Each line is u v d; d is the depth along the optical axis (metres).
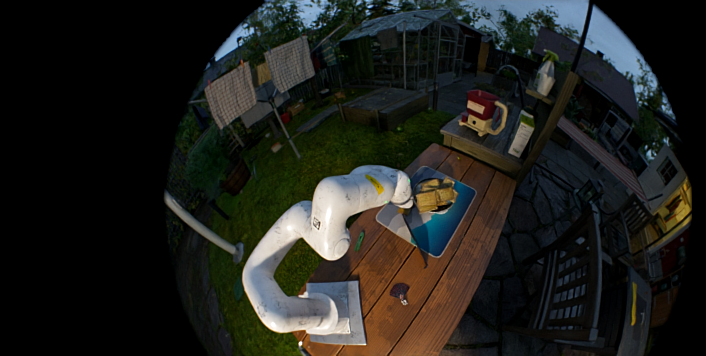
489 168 0.766
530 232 1.452
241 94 0.427
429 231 0.567
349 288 0.432
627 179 0.976
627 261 0.795
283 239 0.252
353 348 0.340
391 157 1.938
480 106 0.671
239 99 0.437
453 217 0.601
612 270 1.144
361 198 0.275
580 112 3.981
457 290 0.463
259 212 1.386
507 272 1.237
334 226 0.240
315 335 0.329
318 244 0.242
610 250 0.948
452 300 0.446
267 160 1.996
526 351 0.842
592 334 0.243
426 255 0.522
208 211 1.266
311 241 0.248
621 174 1.024
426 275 0.487
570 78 0.286
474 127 0.799
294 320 0.186
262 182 1.692
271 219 1.358
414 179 0.694
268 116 1.874
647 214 0.647
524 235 1.434
